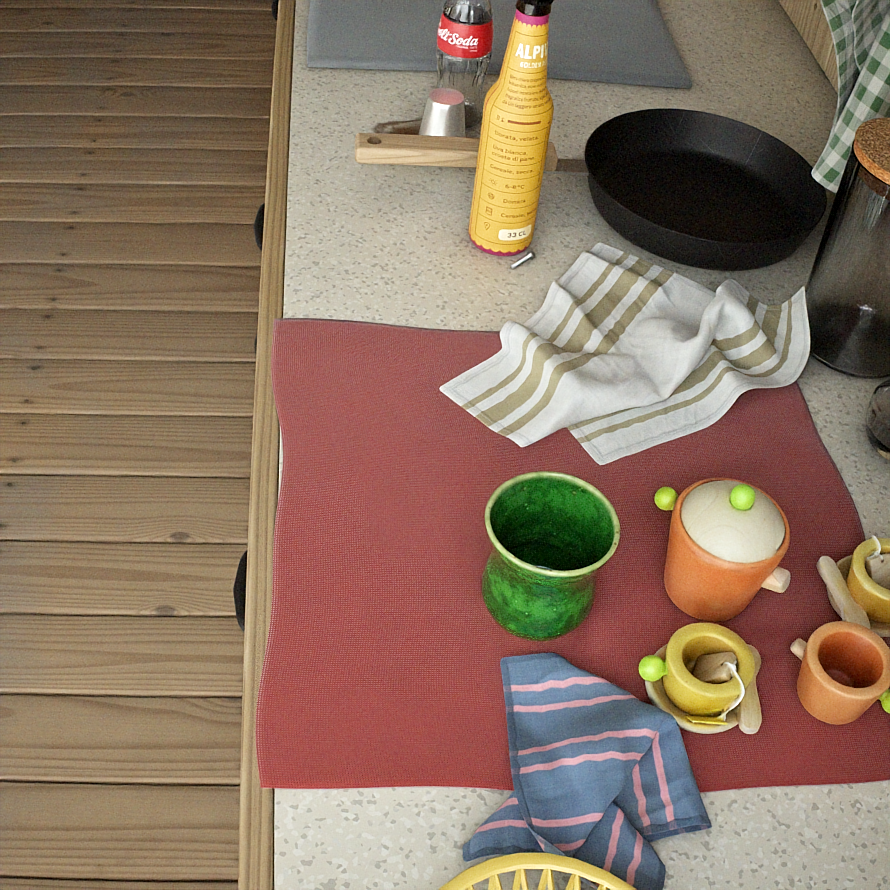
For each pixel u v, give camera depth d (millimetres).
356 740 711
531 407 915
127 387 2222
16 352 2258
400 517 836
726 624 798
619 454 896
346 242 1047
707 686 716
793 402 958
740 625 798
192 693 1789
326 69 1256
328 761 699
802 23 1430
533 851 665
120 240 2526
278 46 1283
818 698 734
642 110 1174
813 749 735
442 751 712
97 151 2752
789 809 704
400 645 762
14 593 1876
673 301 1032
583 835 667
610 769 688
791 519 870
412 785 694
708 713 730
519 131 968
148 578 1926
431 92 1129
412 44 1293
